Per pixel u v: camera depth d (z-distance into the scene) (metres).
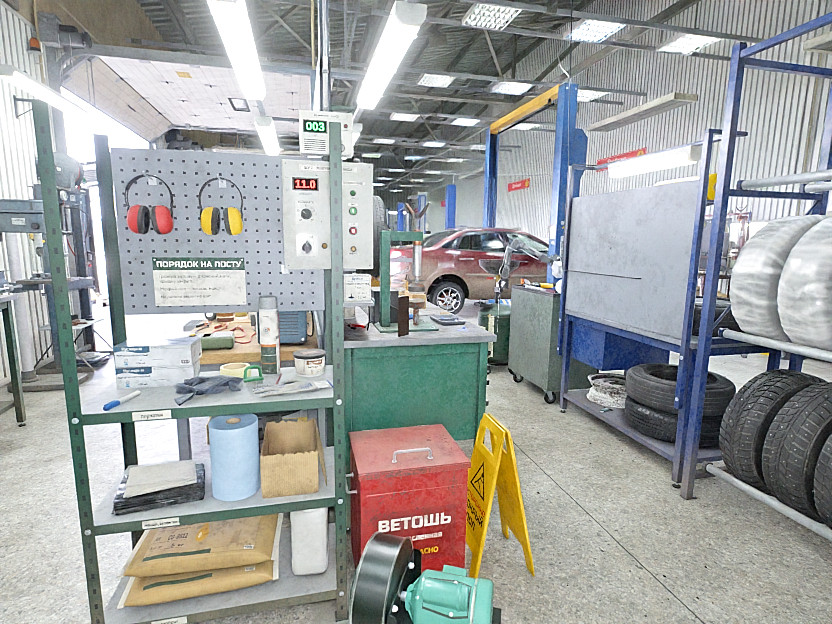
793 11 6.750
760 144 7.290
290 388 1.450
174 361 1.499
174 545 1.490
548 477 2.519
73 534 1.987
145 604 1.427
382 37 2.118
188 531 1.558
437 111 19.485
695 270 2.215
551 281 7.337
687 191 2.269
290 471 1.474
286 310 1.701
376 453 1.639
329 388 1.507
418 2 9.671
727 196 2.077
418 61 12.708
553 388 3.580
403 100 17.276
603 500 2.301
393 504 1.550
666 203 2.401
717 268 2.128
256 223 1.628
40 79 4.649
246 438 1.442
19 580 1.718
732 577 1.780
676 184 2.334
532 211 14.481
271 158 1.605
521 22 11.768
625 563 1.851
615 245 2.798
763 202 7.262
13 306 4.114
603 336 3.028
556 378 3.572
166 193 1.544
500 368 4.668
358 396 1.932
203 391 1.394
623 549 1.935
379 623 1.215
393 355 1.931
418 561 1.478
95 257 10.016
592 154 11.441
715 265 2.122
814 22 1.688
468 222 19.968
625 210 2.704
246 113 7.232
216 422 1.468
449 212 12.049
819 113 6.465
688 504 2.275
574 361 3.586
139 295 1.575
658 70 9.290
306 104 6.729
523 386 4.097
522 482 2.463
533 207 14.391
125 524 1.339
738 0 7.580
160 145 8.689
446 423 2.051
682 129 8.750
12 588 1.679
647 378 2.667
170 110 7.112
